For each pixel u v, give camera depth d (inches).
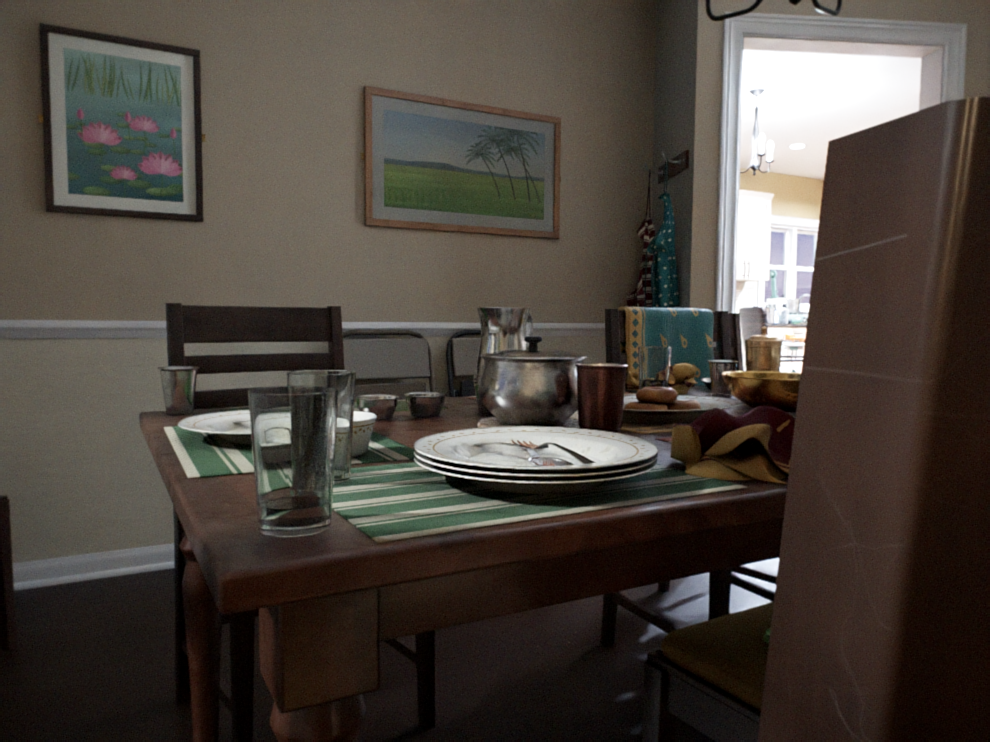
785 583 5.38
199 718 54.05
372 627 24.90
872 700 4.58
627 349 82.84
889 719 4.54
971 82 129.38
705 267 127.10
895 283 4.38
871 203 4.56
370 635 24.88
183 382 52.94
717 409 35.49
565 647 83.85
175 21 105.46
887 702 4.54
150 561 108.14
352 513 26.61
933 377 4.21
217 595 20.66
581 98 139.03
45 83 97.90
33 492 101.00
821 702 5.01
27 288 99.11
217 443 41.03
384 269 122.79
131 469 106.61
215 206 109.64
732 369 67.85
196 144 107.15
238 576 20.70
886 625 4.49
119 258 104.08
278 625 23.48
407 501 28.42
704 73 124.68
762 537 34.73
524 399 44.59
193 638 53.37
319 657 24.08
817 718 5.05
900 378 4.34
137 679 75.63
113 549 106.18
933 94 130.69
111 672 77.07
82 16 100.03
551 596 29.19
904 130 4.31
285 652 23.54
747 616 46.51
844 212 4.79
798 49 130.16
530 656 81.54
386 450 39.30
